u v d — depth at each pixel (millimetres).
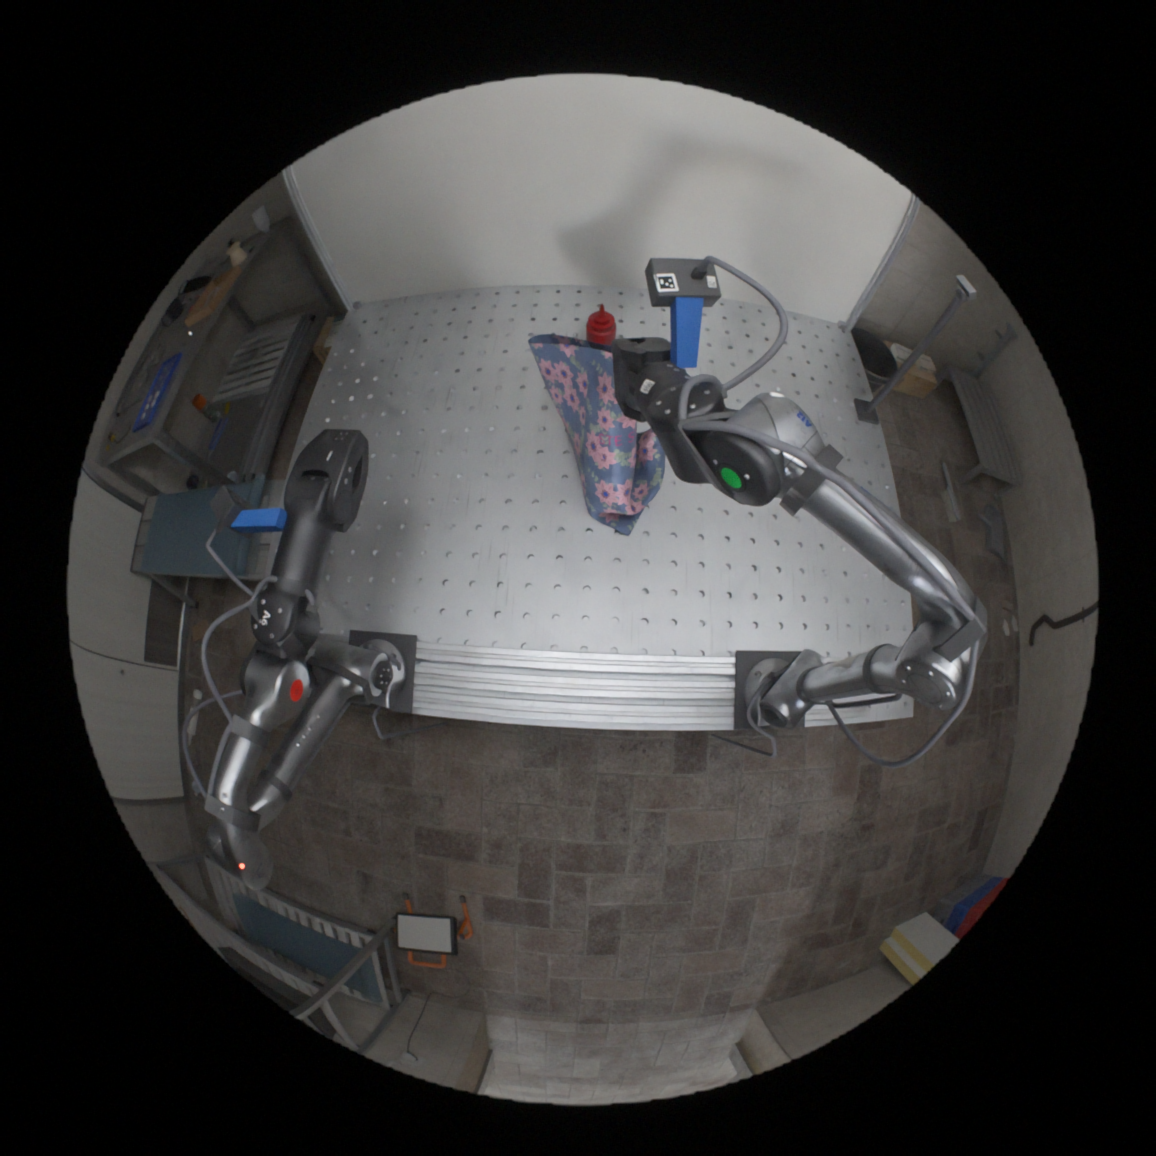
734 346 913
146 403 806
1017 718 1388
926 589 248
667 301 381
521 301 944
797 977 1193
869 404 846
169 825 1148
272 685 408
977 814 1302
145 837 869
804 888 1300
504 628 784
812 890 1295
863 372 909
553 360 678
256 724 390
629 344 465
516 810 1389
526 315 933
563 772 1416
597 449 684
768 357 335
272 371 1520
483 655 749
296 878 1301
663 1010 1187
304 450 477
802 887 1301
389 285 912
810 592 793
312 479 465
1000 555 1535
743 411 306
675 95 344
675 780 1407
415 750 1429
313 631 473
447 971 1235
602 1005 1202
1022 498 1434
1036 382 1029
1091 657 709
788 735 1430
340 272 828
